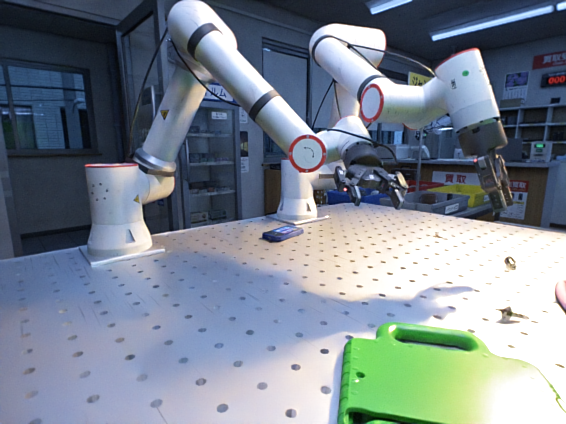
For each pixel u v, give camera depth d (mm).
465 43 4739
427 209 1709
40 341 464
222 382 380
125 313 539
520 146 3612
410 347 412
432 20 3855
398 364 380
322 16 3708
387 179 643
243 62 699
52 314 538
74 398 359
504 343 453
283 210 1177
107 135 4568
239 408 343
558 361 416
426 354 399
